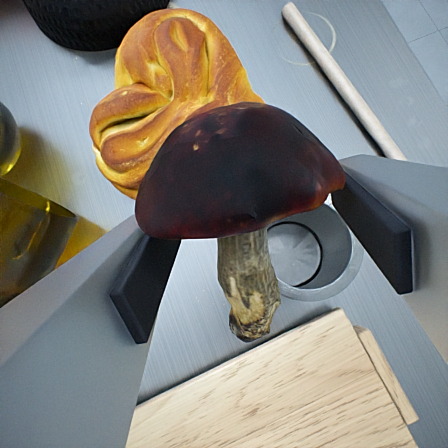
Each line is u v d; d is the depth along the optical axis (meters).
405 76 0.257
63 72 0.279
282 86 0.262
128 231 0.056
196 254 0.240
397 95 0.254
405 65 0.259
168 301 0.234
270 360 0.200
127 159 0.217
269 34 0.273
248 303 0.064
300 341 0.201
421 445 0.205
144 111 0.222
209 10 0.282
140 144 0.221
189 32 0.222
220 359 0.224
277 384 0.197
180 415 0.197
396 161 0.051
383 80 0.258
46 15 0.257
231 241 0.054
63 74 0.279
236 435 0.193
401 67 0.259
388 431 0.188
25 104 0.275
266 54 0.269
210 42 0.230
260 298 0.064
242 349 0.224
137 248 0.053
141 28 0.228
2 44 0.289
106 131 0.232
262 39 0.272
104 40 0.270
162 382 0.223
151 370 0.225
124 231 0.057
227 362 0.207
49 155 0.264
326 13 0.273
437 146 0.244
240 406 0.196
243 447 0.191
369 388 0.193
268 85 0.263
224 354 0.224
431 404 0.210
